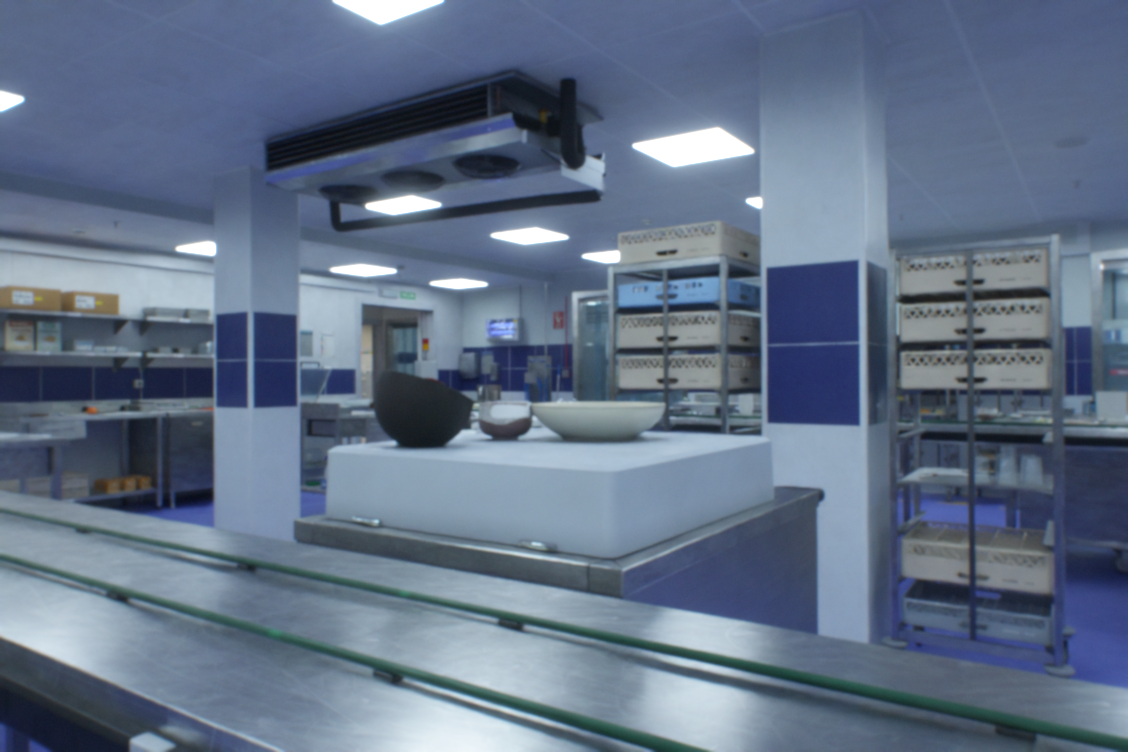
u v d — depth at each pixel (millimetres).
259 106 4236
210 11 3140
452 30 3323
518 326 11072
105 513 1780
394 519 1478
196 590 1126
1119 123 4598
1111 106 4306
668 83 3935
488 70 3757
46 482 6921
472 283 10893
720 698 738
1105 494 4776
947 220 7443
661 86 3975
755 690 757
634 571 1185
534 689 762
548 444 1632
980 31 3359
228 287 5512
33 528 1604
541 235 8087
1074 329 7506
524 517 1309
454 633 930
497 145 3976
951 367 2975
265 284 5469
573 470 1258
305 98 4119
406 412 1515
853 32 3151
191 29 3301
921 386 3032
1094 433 4301
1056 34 3392
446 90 3944
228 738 678
